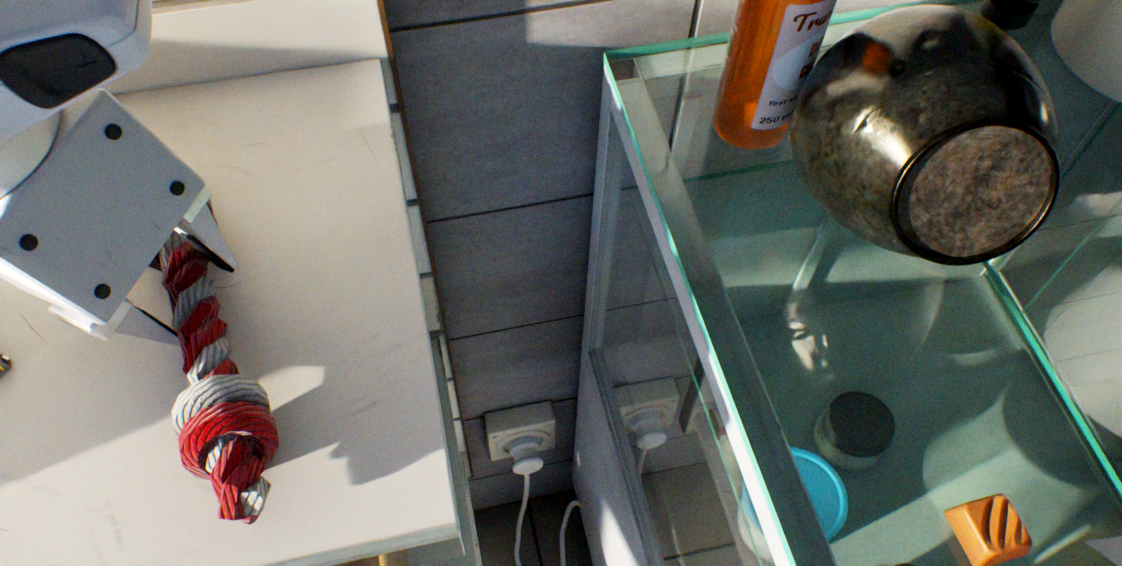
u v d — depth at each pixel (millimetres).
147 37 281
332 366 421
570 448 1204
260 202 476
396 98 570
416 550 721
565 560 1232
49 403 411
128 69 282
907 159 385
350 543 374
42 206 317
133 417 407
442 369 812
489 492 1276
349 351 426
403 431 402
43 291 335
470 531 729
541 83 617
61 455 396
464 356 922
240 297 443
